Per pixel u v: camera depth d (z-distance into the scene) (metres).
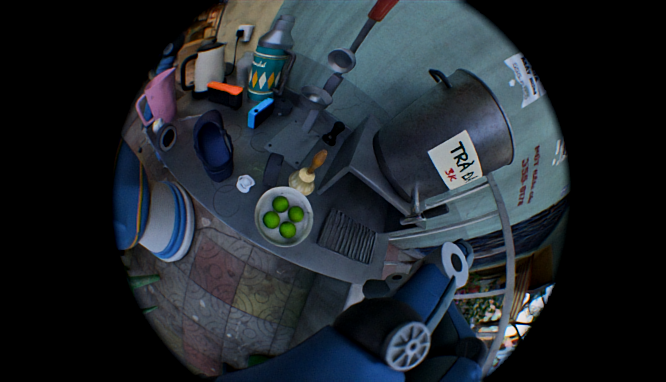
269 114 0.376
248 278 0.695
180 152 0.175
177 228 0.357
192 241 0.498
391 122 0.285
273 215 0.289
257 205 0.273
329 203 0.414
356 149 0.282
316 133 0.465
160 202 0.233
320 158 0.266
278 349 0.520
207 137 0.228
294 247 0.315
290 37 0.178
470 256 0.056
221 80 0.243
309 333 0.566
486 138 0.117
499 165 0.131
